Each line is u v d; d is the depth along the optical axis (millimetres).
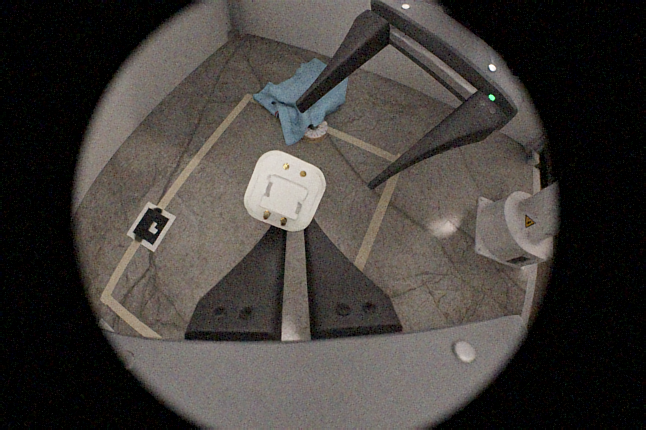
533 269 386
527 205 312
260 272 78
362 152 453
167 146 434
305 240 111
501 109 124
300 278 358
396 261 377
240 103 484
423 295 358
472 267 380
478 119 122
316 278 77
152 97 451
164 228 373
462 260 383
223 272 354
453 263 381
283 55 555
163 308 326
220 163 425
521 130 470
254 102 486
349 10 432
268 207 81
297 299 346
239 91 498
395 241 389
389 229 397
